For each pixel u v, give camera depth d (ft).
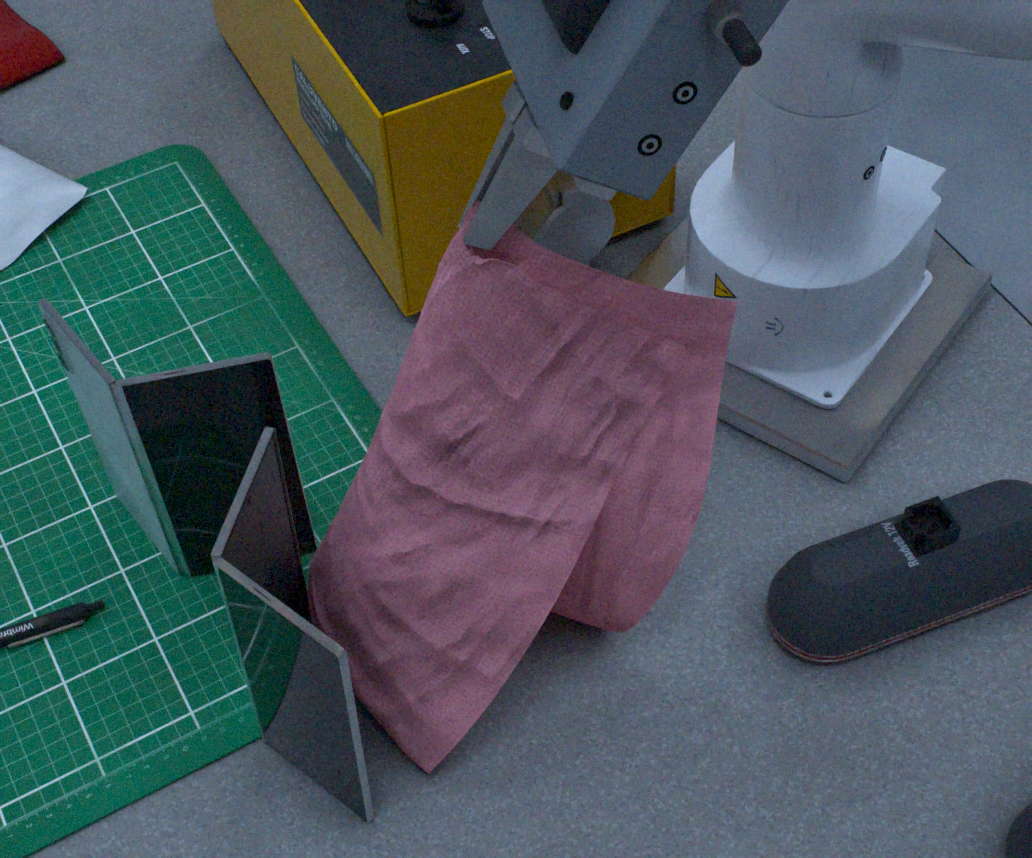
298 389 2.915
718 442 2.803
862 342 2.808
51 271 3.151
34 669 2.535
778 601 2.465
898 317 2.900
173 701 2.486
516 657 2.245
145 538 2.701
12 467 2.817
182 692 2.496
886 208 2.767
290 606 2.443
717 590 2.594
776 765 2.381
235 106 3.492
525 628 2.222
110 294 3.101
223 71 3.578
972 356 2.916
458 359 1.941
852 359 2.830
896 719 2.425
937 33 2.270
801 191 2.569
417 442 2.021
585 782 2.374
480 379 1.965
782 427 2.761
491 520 2.100
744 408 2.793
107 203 3.281
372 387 2.921
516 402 2.007
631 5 1.531
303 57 2.948
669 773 2.379
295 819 2.352
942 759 2.377
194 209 3.258
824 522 2.678
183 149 3.388
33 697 2.500
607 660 2.514
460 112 2.687
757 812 2.332
